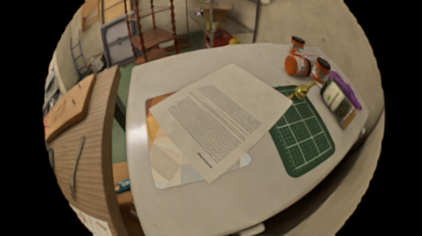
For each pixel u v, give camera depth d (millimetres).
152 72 430
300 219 294
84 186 168
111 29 1501
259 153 274
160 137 291
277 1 833
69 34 963
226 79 402
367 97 377
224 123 313
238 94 368
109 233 115
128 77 1801
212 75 413
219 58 471
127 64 1958
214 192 229
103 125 273
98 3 967
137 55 1999
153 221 184
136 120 318
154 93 372
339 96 283
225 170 252
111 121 324
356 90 431
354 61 420
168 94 366
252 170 253
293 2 682
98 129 263
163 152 271
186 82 396
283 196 215
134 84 398
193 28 2380
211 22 1122
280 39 1046
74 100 288
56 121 231
